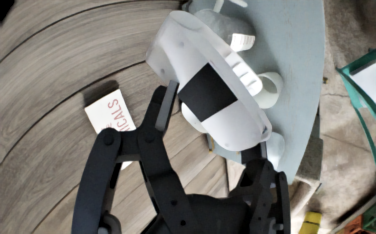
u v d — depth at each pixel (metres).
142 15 0.242
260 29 0.238
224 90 0.074
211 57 0.068
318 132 0.750
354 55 0.474
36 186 0.125
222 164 0.856
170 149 0.488
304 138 0.323
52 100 0.149
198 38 0.066
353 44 0.434
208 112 0.089
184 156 0.562
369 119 0.590
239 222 0.065
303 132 0.317
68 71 0.162
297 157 0.369
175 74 0.079
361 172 0.794
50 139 0.163
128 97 0.314
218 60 0.072
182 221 0.051
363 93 0.232
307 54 0.209
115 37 0.220
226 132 0.094
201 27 0.077
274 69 0.280
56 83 0.146
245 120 0.081
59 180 0.190
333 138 0.914
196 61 0.068
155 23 0.282
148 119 0.066
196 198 0.061
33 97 0.102
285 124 0.343
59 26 0.090
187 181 0.625
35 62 0.078
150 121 0.066
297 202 0.626
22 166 0.090
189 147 0.563
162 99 0.075
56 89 0.151
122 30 0.225
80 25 0.134
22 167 0.090
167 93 0.073
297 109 0.297
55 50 0.112
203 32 0.084
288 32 0.205
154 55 0.074
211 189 0.837
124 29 0.227
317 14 0.139
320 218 1.354
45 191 0.150
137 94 0.333
